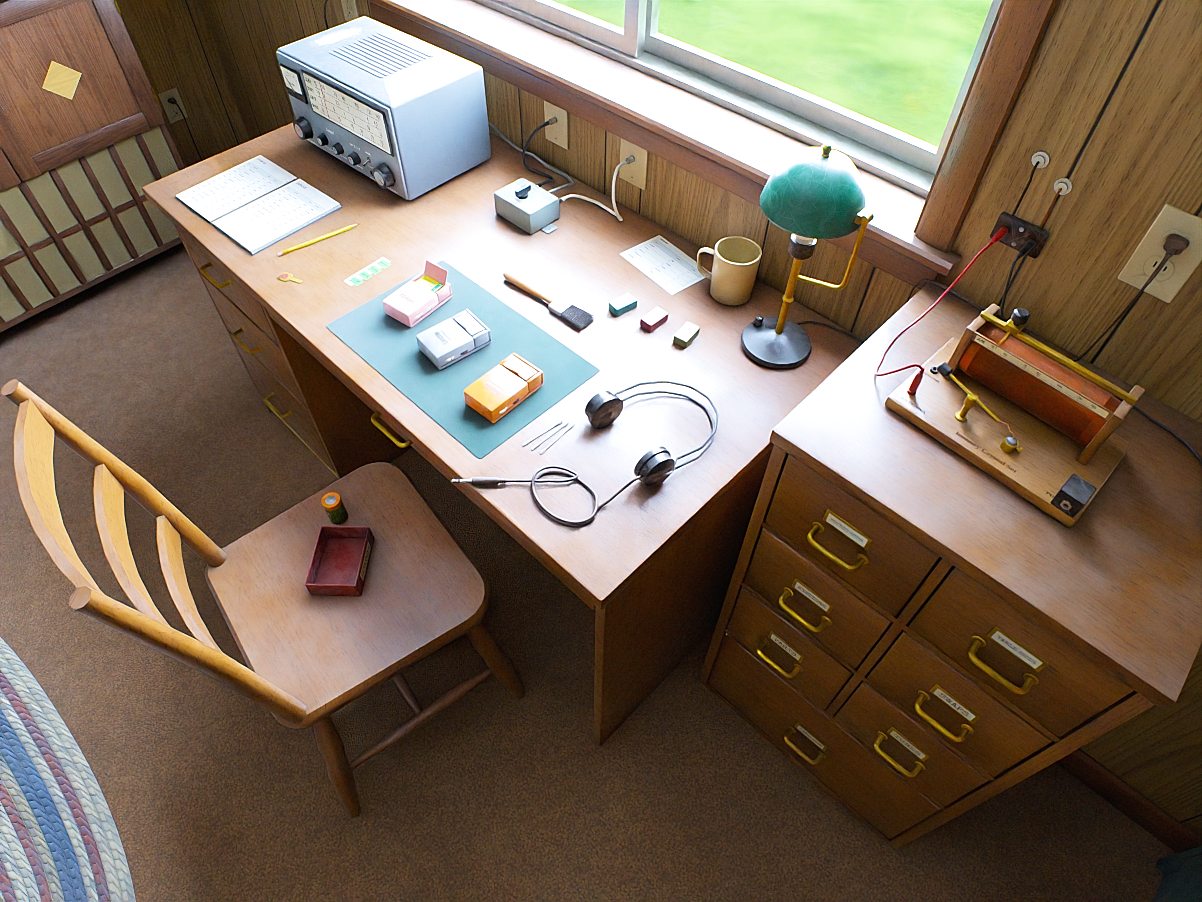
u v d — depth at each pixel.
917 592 0.911
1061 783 1.512
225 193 1.520
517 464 1.090
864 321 1.265
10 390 0.897
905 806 1.249
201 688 1.623
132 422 2.107
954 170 0.991
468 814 1.469
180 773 1.506
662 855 1.428
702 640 1.715
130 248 2.359
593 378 1.201
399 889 1.383
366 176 1.571
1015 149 0.928
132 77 2.066
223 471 2.000
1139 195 0.854
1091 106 0.837
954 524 0.831
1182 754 1.285
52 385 2.198
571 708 1.612
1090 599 0.772
